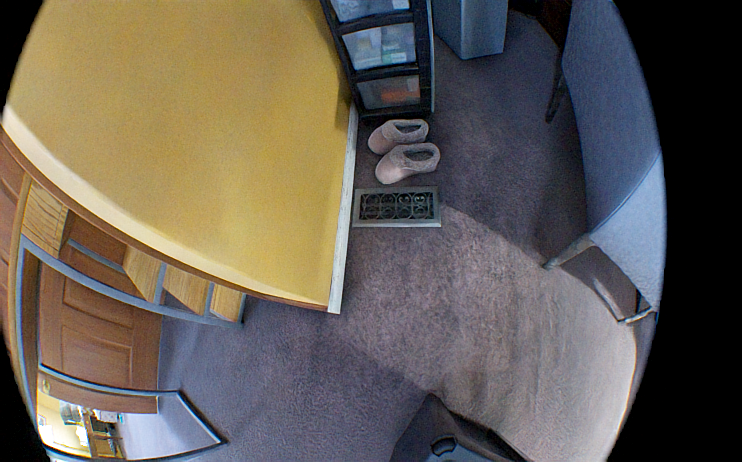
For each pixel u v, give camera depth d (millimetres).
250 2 294
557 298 407
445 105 833
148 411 802
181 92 205
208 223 264
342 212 773
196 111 232
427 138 816
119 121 131
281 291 452
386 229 763
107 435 802
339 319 719
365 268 746
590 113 195
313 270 572
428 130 826
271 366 747
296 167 489
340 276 727
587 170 237
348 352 668
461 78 846
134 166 157
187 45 197
